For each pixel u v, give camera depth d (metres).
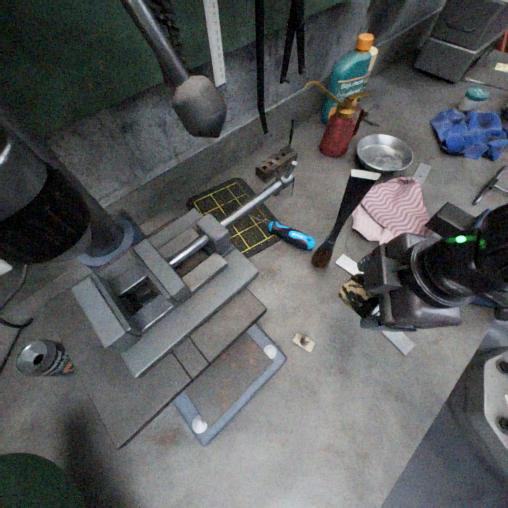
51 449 0.389
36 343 0.373
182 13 0.351
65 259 0.123
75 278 0.535
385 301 0.267
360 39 0.603
